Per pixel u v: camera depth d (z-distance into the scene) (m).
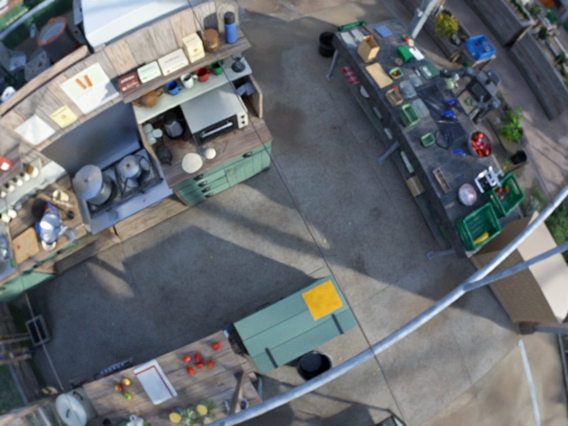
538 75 3.933
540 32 3.464
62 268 3.077
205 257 3.351
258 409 0.807
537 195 3.779
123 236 3.293
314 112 3.784
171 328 3.162
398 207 3.600
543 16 4.239
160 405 2.193
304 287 3.080
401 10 4.321
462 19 4.440
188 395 2.236
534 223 0.986
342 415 3.055
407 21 4.271
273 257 3.397
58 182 2.509
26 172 2.048
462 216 2.805
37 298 3.071
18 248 2.319
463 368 3.224
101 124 2.264
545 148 4.000
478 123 3.071
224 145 2.673
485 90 2.844
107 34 1.678
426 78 3.115
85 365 2.964
